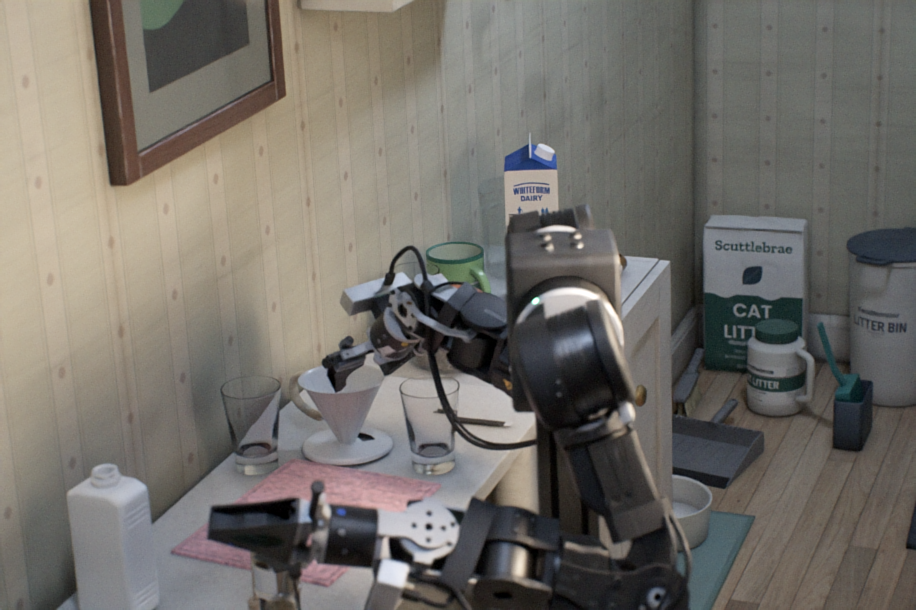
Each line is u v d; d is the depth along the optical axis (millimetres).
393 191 3052
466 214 3364
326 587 2214
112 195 2268
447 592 1798
